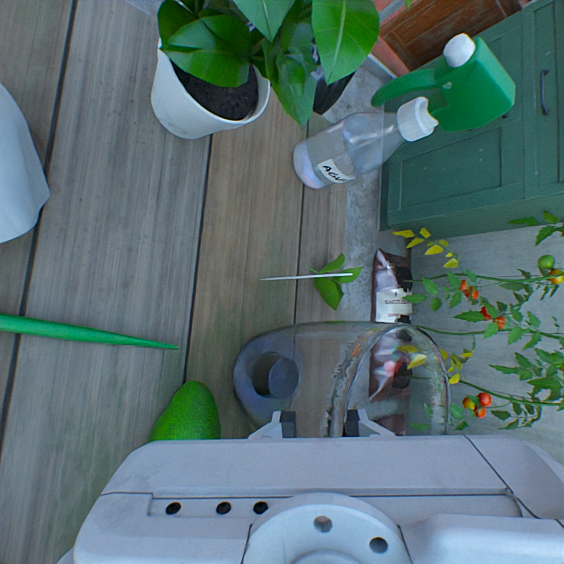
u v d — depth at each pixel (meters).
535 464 0.138
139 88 0.291
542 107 1.213
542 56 1.269
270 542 0.114
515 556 0.097
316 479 0.143
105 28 0.277
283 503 0.117
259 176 0.364
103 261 0.266
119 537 0.121
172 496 0.143
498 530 0.101
